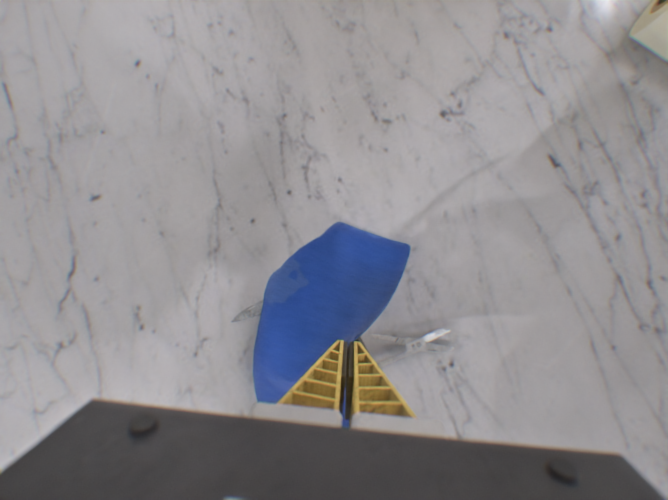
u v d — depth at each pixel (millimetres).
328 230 209
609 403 199
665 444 195
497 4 230
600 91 220
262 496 62
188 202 224
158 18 240
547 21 227
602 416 198
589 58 223
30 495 58
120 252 222
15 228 227
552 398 200
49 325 219
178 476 65
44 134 234
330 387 122
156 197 225
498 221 213
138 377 212
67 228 225
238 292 216
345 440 78
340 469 69
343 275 205
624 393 199
